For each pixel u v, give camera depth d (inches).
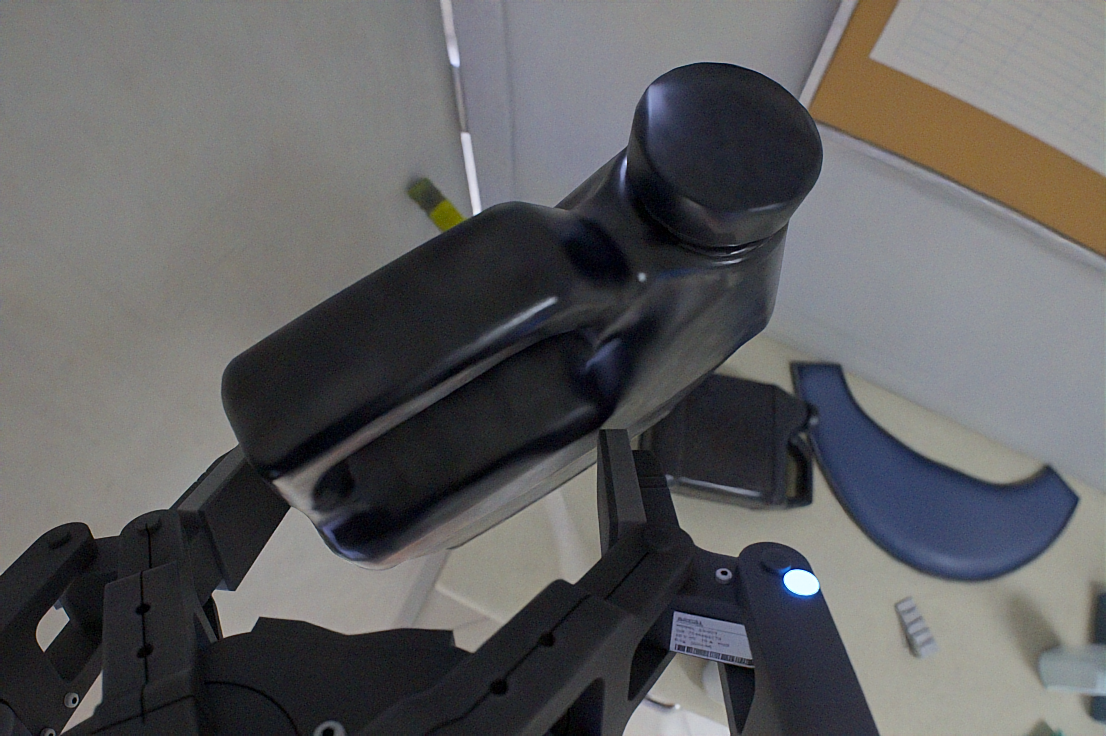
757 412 21.69
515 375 4.89
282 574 22.26
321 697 2.57
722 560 3.65
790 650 2.70
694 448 20.74
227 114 11.35
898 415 23.96
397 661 2.80
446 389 3.54
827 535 21.90
